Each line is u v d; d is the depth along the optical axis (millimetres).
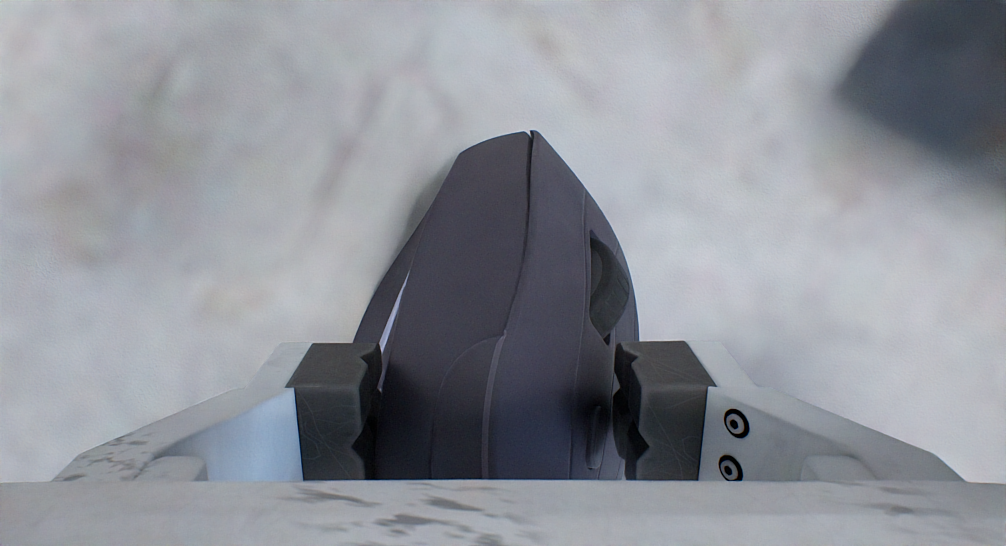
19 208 152
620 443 99
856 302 152
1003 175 152
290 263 152
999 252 152
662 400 84
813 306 152
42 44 152
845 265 152
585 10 152
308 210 152
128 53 152
